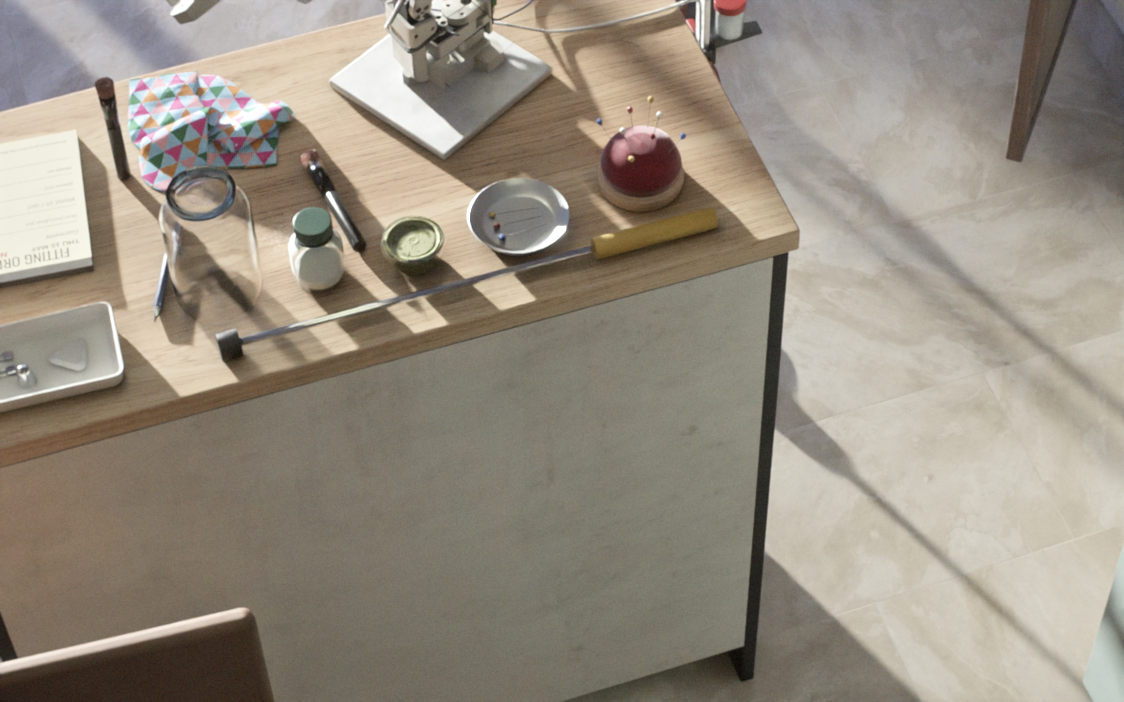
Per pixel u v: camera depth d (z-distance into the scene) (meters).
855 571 3.249
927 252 3.610
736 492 2.800
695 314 2.523
